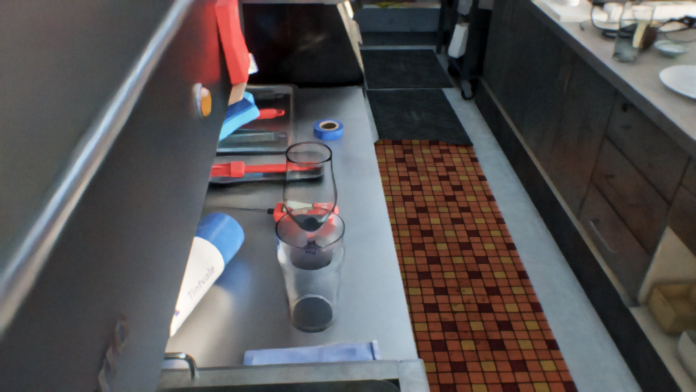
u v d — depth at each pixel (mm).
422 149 2747
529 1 2150
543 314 1858
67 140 90
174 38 142
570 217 2058
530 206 2375
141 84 115
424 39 3954
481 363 1689
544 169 2309
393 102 3186
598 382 1645
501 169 2616
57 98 103
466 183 2505
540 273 2030
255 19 1304
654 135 1563
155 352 119
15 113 98
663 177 1528
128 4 152
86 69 115
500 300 1908
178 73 146
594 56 1669
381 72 3547
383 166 2612
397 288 814
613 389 1626
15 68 114
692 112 1349
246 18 1302
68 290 78
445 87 3372
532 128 2424
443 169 2599
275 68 1374
